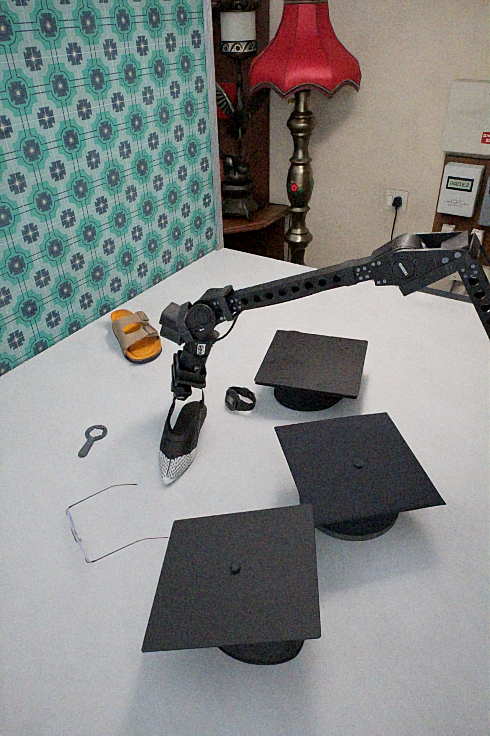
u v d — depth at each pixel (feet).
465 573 2.953
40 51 4.089
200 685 2.508
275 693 2.471
